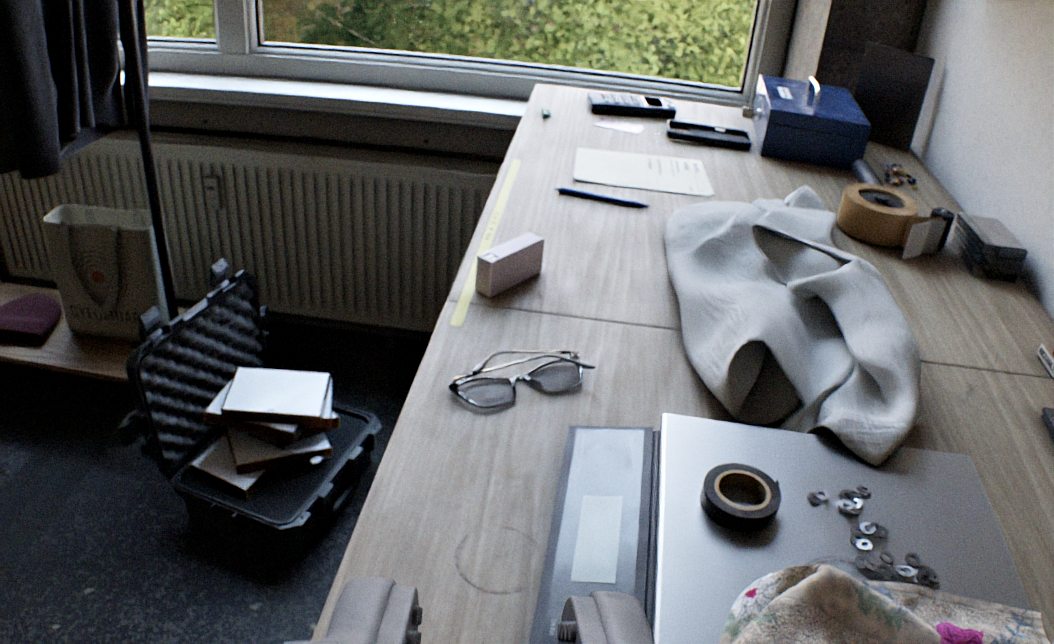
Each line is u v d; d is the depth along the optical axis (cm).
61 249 179.9
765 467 60.8
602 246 101.5
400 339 239.7
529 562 57.1
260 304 228.2
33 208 220.7
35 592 149.4
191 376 164.9
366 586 10.7
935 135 140.9
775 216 96.5
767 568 52.0
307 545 168.5
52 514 167.9
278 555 163.4
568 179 120.0
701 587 50.4
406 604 10.3
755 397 74.5
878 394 72.0
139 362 148.7
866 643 45.5
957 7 133.7
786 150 135.3
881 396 71.4
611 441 64.9
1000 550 53.9
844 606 46.3
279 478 169.2
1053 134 99.6
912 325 90.3
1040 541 60.7
